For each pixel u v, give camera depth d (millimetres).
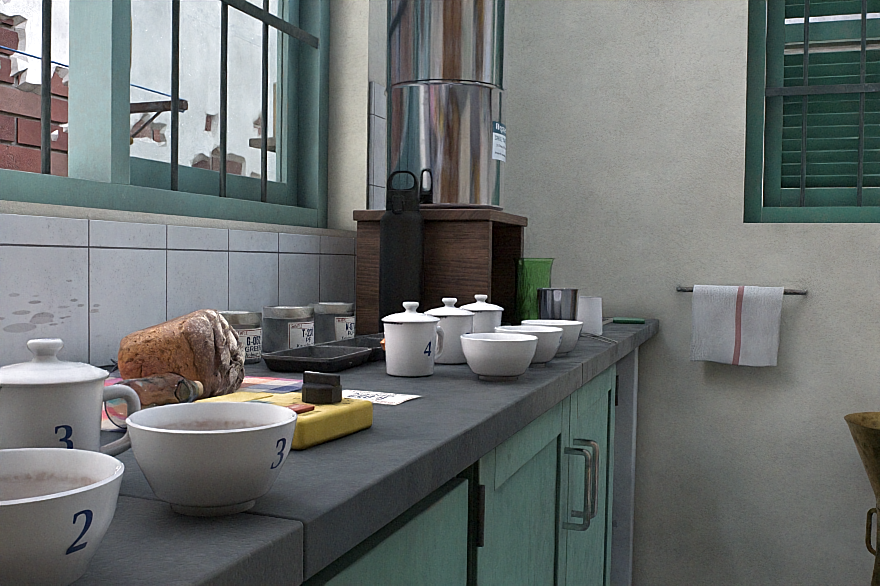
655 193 2209
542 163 2309
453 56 1545
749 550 2157
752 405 2143
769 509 2137
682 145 2181
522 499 1022
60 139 2701
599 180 2258
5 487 379
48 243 978
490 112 1584
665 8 2183
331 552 484
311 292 1575
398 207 1473
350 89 1808
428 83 1550
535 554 1096
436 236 1549
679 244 2192
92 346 1049
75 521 320
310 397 680
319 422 635
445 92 1549
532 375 1058
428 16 1547
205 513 456
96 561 385
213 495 445
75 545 324
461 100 1553
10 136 2515
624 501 2194
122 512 460
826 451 2086
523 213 2332
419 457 611
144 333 773
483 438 758
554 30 2285
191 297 1235
